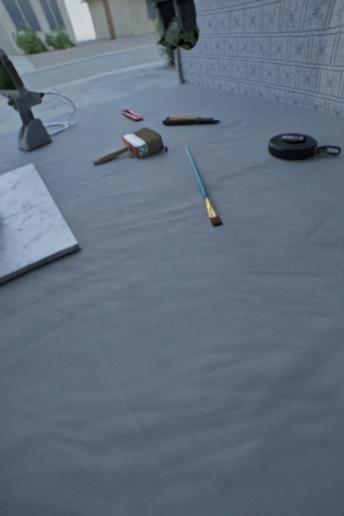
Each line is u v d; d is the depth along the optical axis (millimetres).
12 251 449
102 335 326
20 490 220
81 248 454
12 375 295
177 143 759
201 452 227
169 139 789
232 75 1099
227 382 270
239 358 287
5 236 485
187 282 374
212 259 402
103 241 463
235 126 812
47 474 223
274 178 559
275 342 296
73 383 285
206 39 1118
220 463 219
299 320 313
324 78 794
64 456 231
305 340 294
